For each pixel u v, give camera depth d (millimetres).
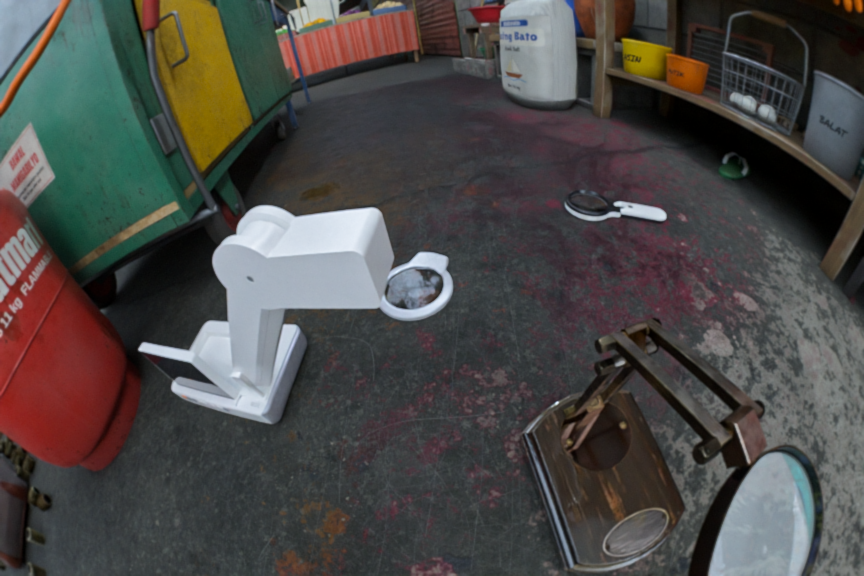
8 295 121
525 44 878
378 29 2925
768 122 396
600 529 179
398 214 601
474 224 543
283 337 364
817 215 444
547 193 591
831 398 175
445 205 601
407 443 295
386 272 164
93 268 330
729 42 497
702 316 335
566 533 186
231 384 334
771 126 400
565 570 182
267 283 153
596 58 821
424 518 239
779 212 471
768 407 220
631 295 384
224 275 152
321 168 867
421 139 911
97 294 517
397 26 2953
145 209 323
